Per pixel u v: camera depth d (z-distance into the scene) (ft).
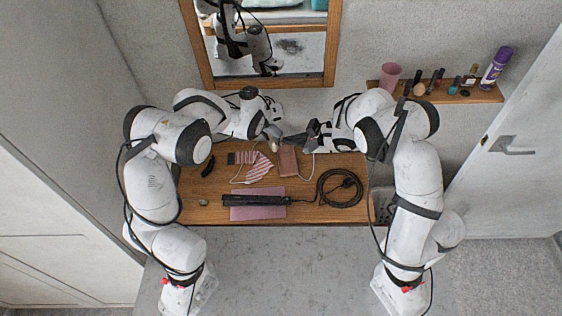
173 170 5.519
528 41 3.893
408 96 4.127
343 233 4.221
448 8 3.560
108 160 3.596
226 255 4.092
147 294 3.843
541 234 6.813
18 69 2.440
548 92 3.666
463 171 5.001
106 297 5.663
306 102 4.668
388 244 2.852
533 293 6.351
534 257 6.758
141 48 3.942
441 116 4.913
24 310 6.422
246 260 4.048
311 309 3.698
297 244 4.151
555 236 6.993
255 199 4.413
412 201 2.624
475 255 6.816
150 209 2.526
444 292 3.766
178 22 3.675
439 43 3.909
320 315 3.659
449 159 5.791
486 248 6.896
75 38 3.089
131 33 3.781
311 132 4.303
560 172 4.958
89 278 4.792
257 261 4.037
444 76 4.307
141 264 4.325
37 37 2.628
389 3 3.512
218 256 4.087
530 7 3.556
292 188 4.680
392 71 4.072
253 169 4.883
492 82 4.049
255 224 4.388
